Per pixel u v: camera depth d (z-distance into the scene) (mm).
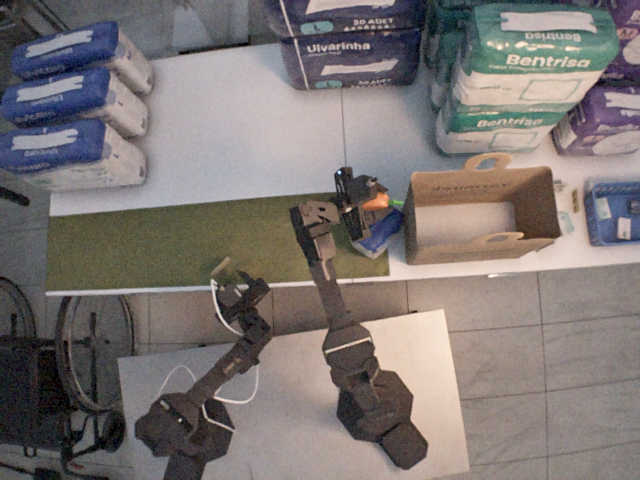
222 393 1340
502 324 2049
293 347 1344
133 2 2554
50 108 1158
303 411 1310
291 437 1300
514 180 1075
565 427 1936
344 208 940
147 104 1436
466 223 1275
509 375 2007
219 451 1302
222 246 1329
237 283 1307
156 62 1461
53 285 1361
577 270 2054
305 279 1291
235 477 1293
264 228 1326
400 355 1312
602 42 734
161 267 1336
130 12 2542
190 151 1391
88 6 2591
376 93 1366
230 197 1353
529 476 1915
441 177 1039
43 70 1208
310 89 1377
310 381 1323
